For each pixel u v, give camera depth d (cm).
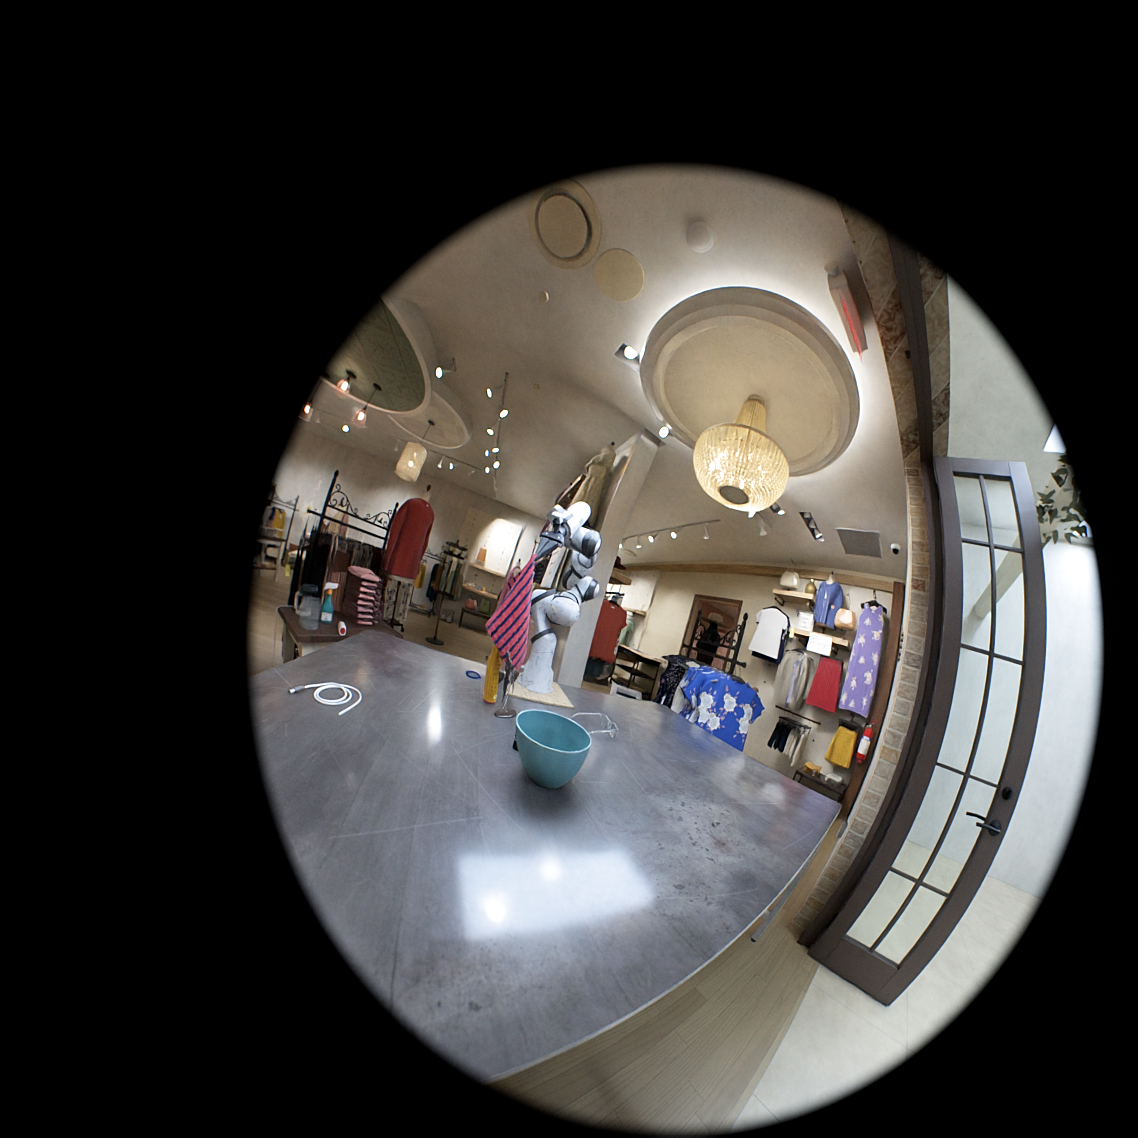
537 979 11.9
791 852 50.4
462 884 17.4
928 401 47.2
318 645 42.0
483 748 49.0
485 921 15.0
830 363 73.5
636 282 62.7
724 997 51.2
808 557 355.7
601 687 562.0
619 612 326.3
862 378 77.9
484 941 12.6
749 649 456.8
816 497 220.9
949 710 62.4
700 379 125.7
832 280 33.6
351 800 12.8
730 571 508.9
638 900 29.7
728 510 329.0
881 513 181.0
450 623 481.0
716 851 47.9
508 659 69.1
